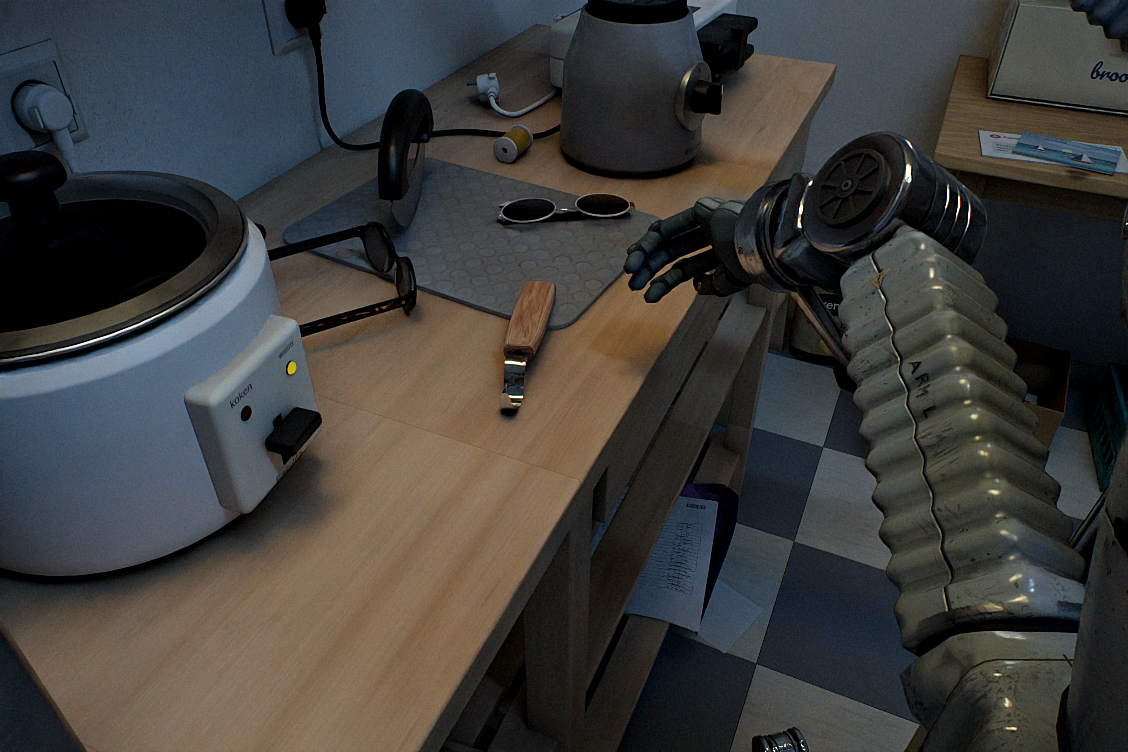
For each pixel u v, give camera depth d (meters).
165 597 0.489
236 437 0.467
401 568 0.506
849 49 1.887
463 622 0.476
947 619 0.302
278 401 0.499
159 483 0.462
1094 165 1.335
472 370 0.660
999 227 1.967
